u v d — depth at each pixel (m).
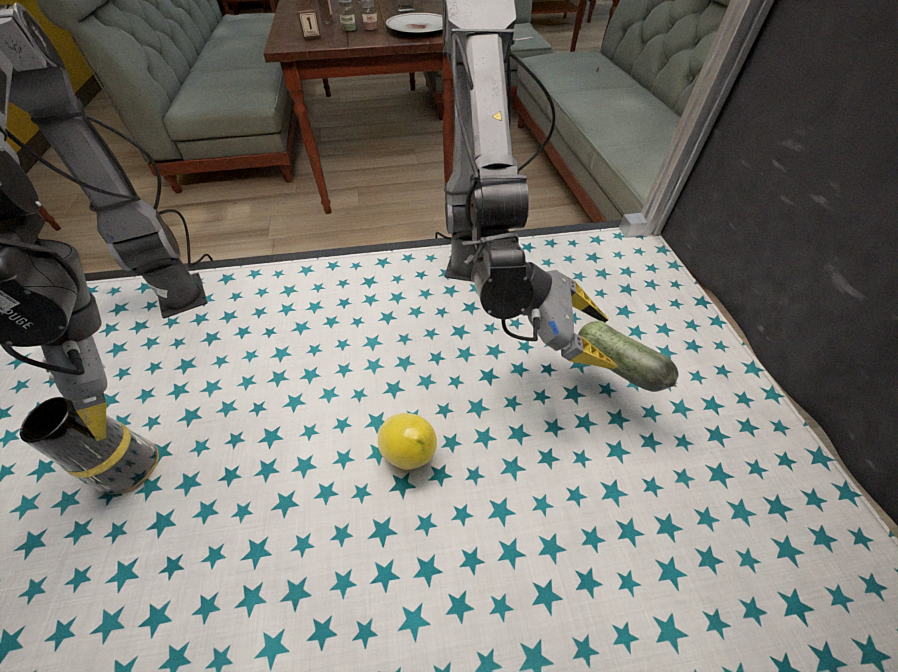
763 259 0.659
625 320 0.734
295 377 0.659
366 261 0.836
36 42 0.448
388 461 0.527
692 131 0.711
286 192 2.299
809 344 0.590
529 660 0.433
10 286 0.307
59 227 2.080
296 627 0.452
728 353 0.687
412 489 0.546
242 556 0.496
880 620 0.455
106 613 0.460
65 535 0.511
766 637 0.445
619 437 0.592
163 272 0.690
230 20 2.958
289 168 2.301
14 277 0.306
